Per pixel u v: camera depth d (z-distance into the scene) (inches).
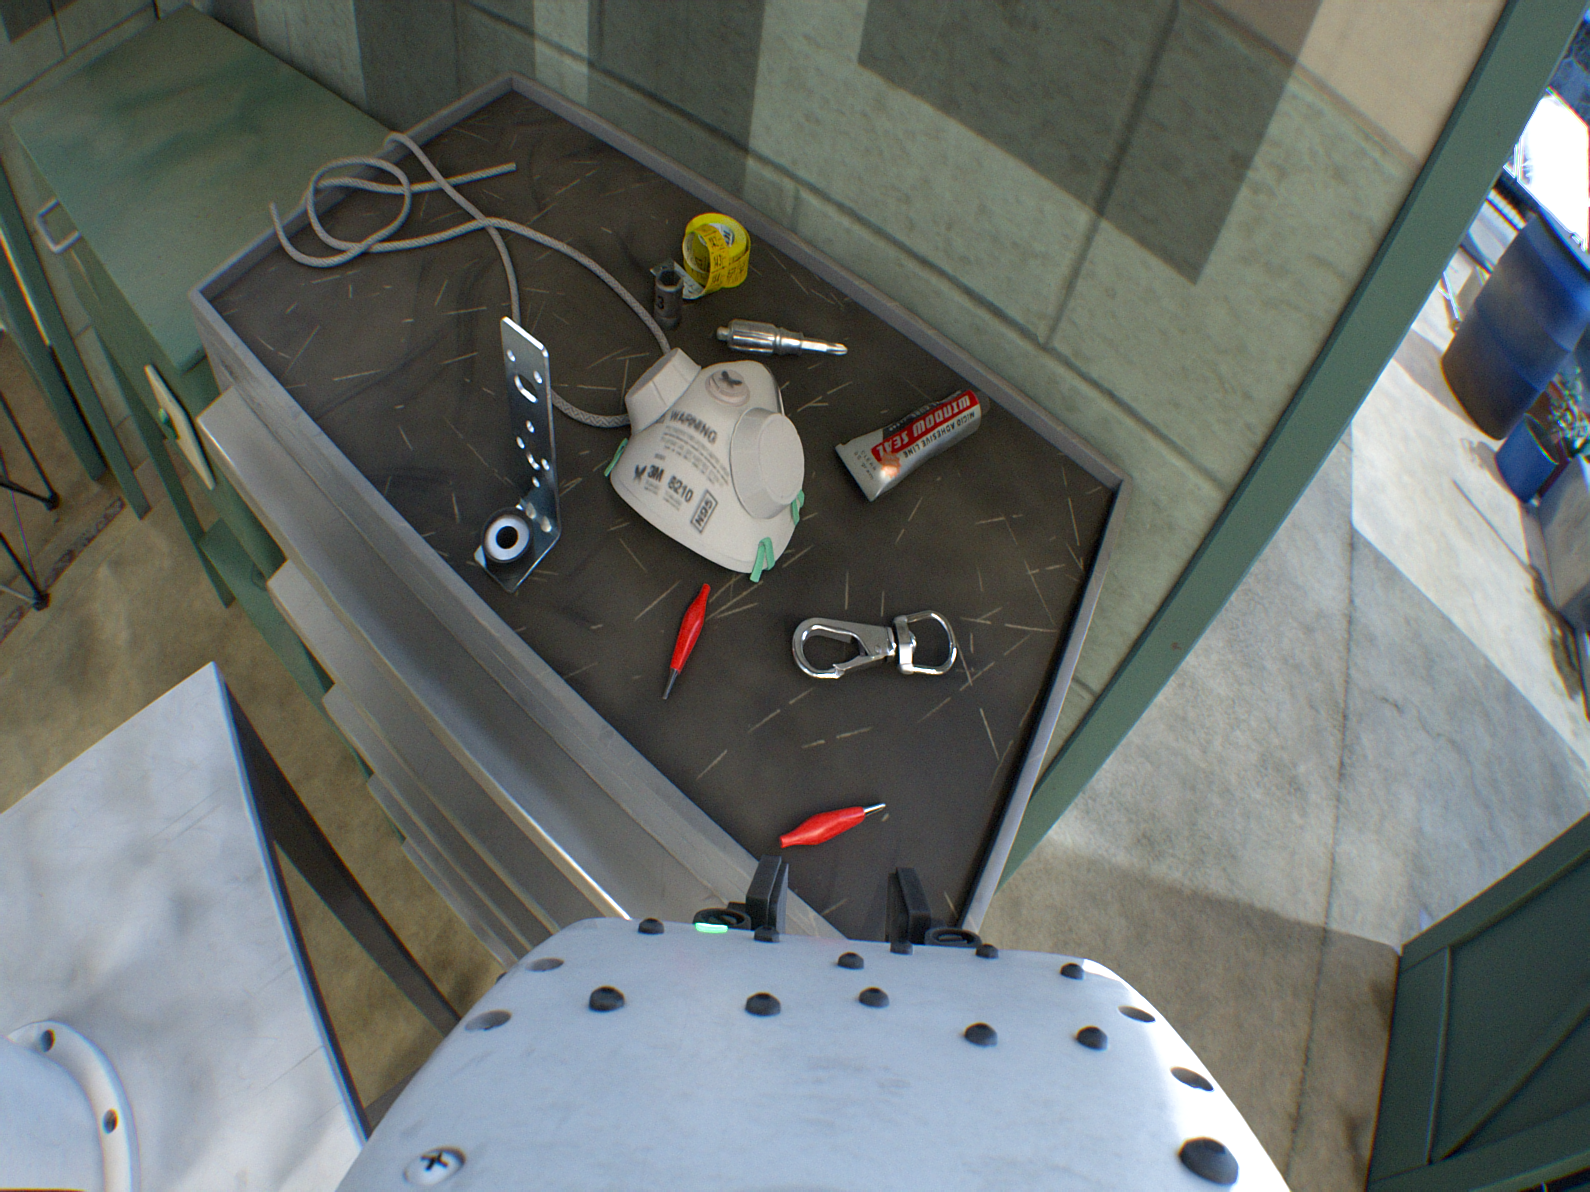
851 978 3.83
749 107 20.18
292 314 17.34
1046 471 19.36
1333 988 54.68
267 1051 11.65
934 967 4.18
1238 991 53.48
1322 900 58.62
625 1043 2.92
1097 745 24.95
